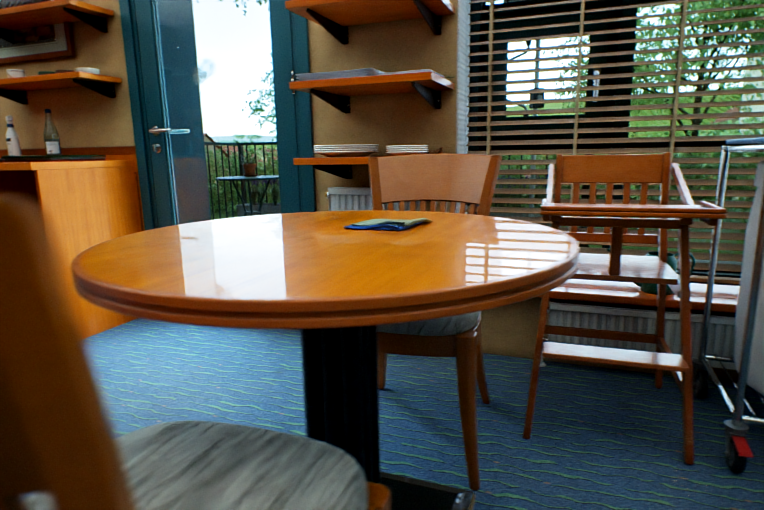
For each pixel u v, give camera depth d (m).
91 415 0.263
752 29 1.918
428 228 1.133
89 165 2.618
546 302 1.605
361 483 0.694
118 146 2.895
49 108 3.025
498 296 0.674
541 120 2.236
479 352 1.775
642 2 2.137
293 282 0.677
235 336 2.640
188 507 0.631
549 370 2.168
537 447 1.609
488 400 1.869
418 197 1.819
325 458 0.734
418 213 1.412
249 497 0.648
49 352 0.238
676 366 1.434
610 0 2.138
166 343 2.559
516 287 0.685
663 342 1.852
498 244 0.925
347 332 1.014
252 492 0.658
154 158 2.818
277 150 2.543
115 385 2.098
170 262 0.818
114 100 2.841
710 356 1.897
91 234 2.651
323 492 0.660
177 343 2.556
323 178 2.480
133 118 2.798
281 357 2.357
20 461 0.266
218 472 0.700
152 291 0.644
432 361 2.283
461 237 1.007
